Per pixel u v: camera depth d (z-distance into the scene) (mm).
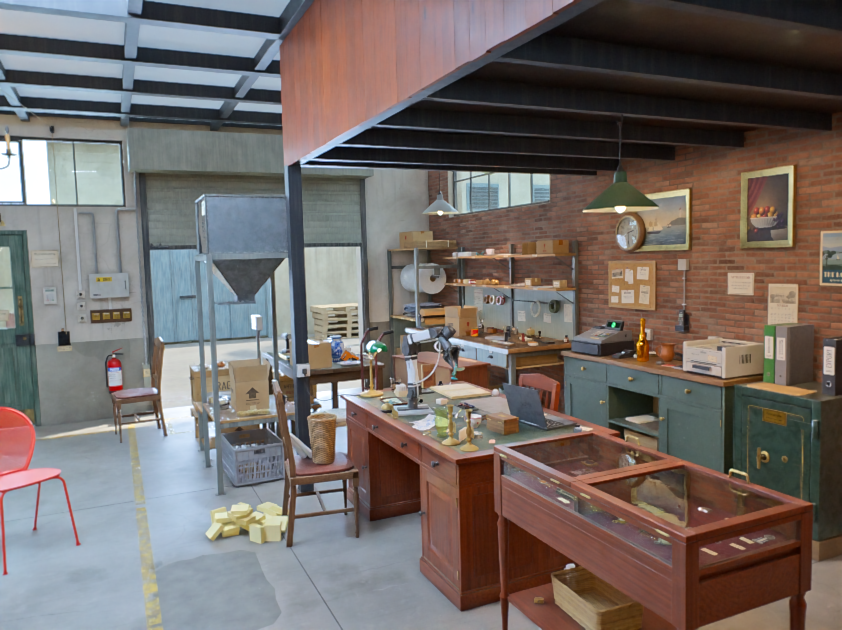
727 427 4320
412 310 8586
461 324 7085
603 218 5961
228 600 3462
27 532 4427
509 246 7274
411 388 4196
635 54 2614
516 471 3001
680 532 2003
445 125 3659
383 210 8931
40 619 3326
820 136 4111
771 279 4476
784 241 4355
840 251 4035
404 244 8509
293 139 4633
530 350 6094
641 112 3430
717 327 4902
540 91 3171
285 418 4028
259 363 5675
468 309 7095
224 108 6932
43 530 4454
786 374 4079
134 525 4498
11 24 4605
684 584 1988
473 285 7568
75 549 4140
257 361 5671
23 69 5656
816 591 3397
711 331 4954
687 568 1982
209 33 4894
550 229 6694
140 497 5036
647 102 3442
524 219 7103
